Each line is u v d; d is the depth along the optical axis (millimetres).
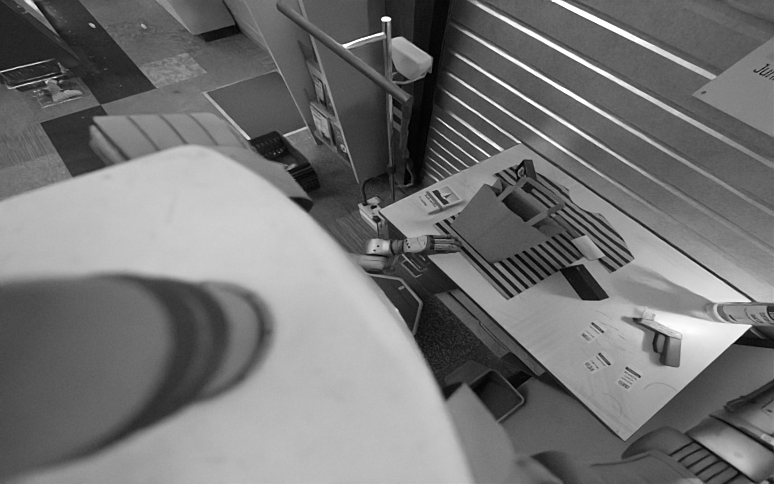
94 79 2270
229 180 140
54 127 2045
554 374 661
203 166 143
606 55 605
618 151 738
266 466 93
